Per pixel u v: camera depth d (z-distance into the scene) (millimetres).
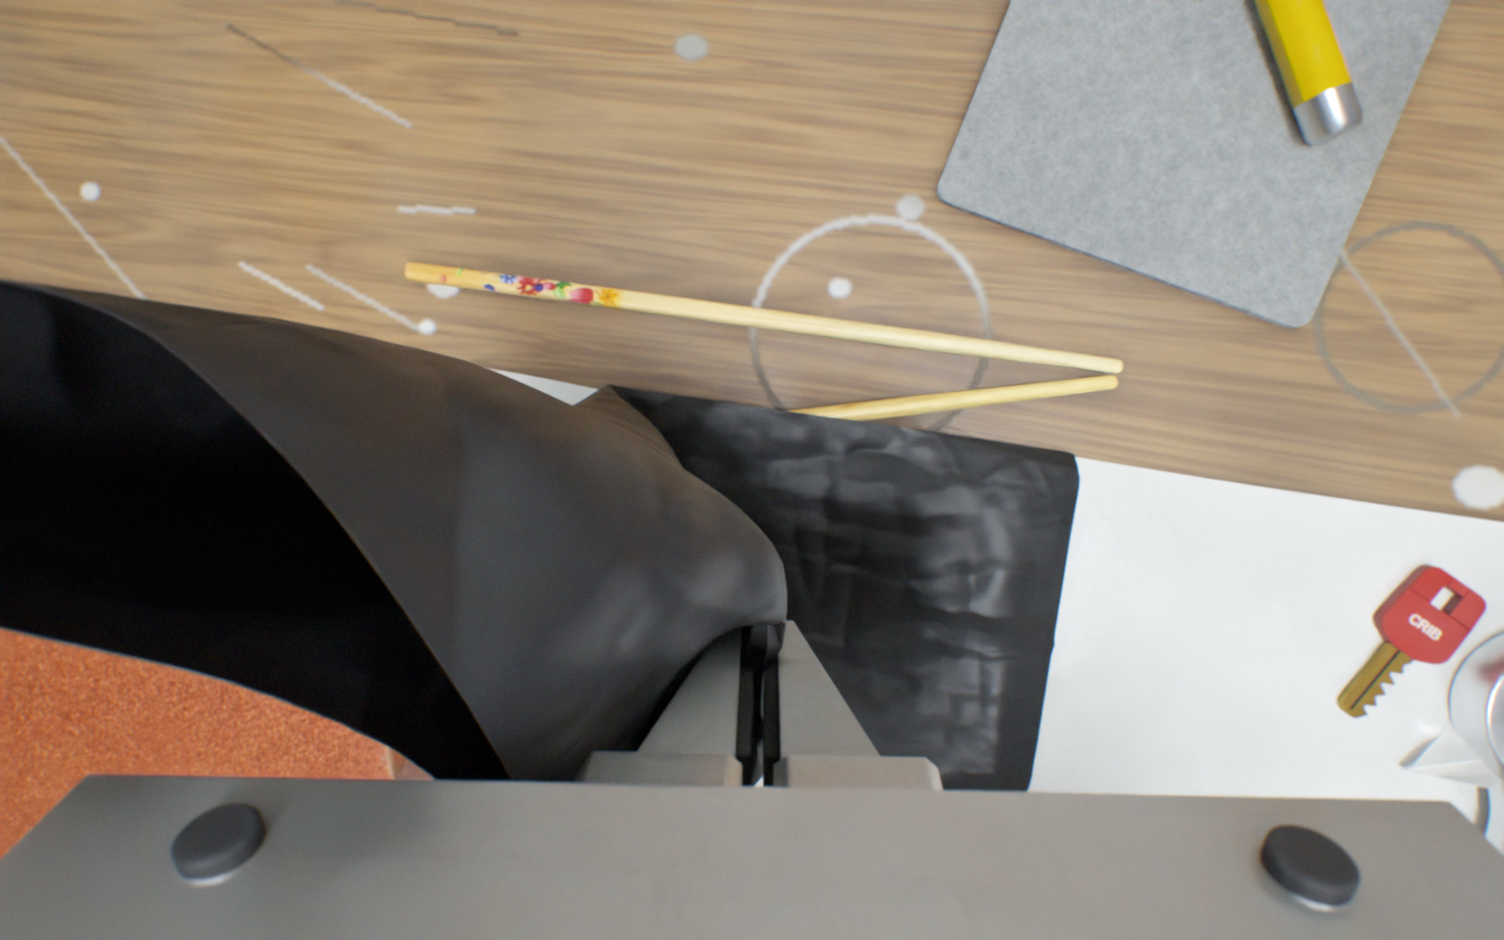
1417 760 248
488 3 275
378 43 279
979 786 262
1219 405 256
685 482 106
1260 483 256
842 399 268
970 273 262
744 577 100
